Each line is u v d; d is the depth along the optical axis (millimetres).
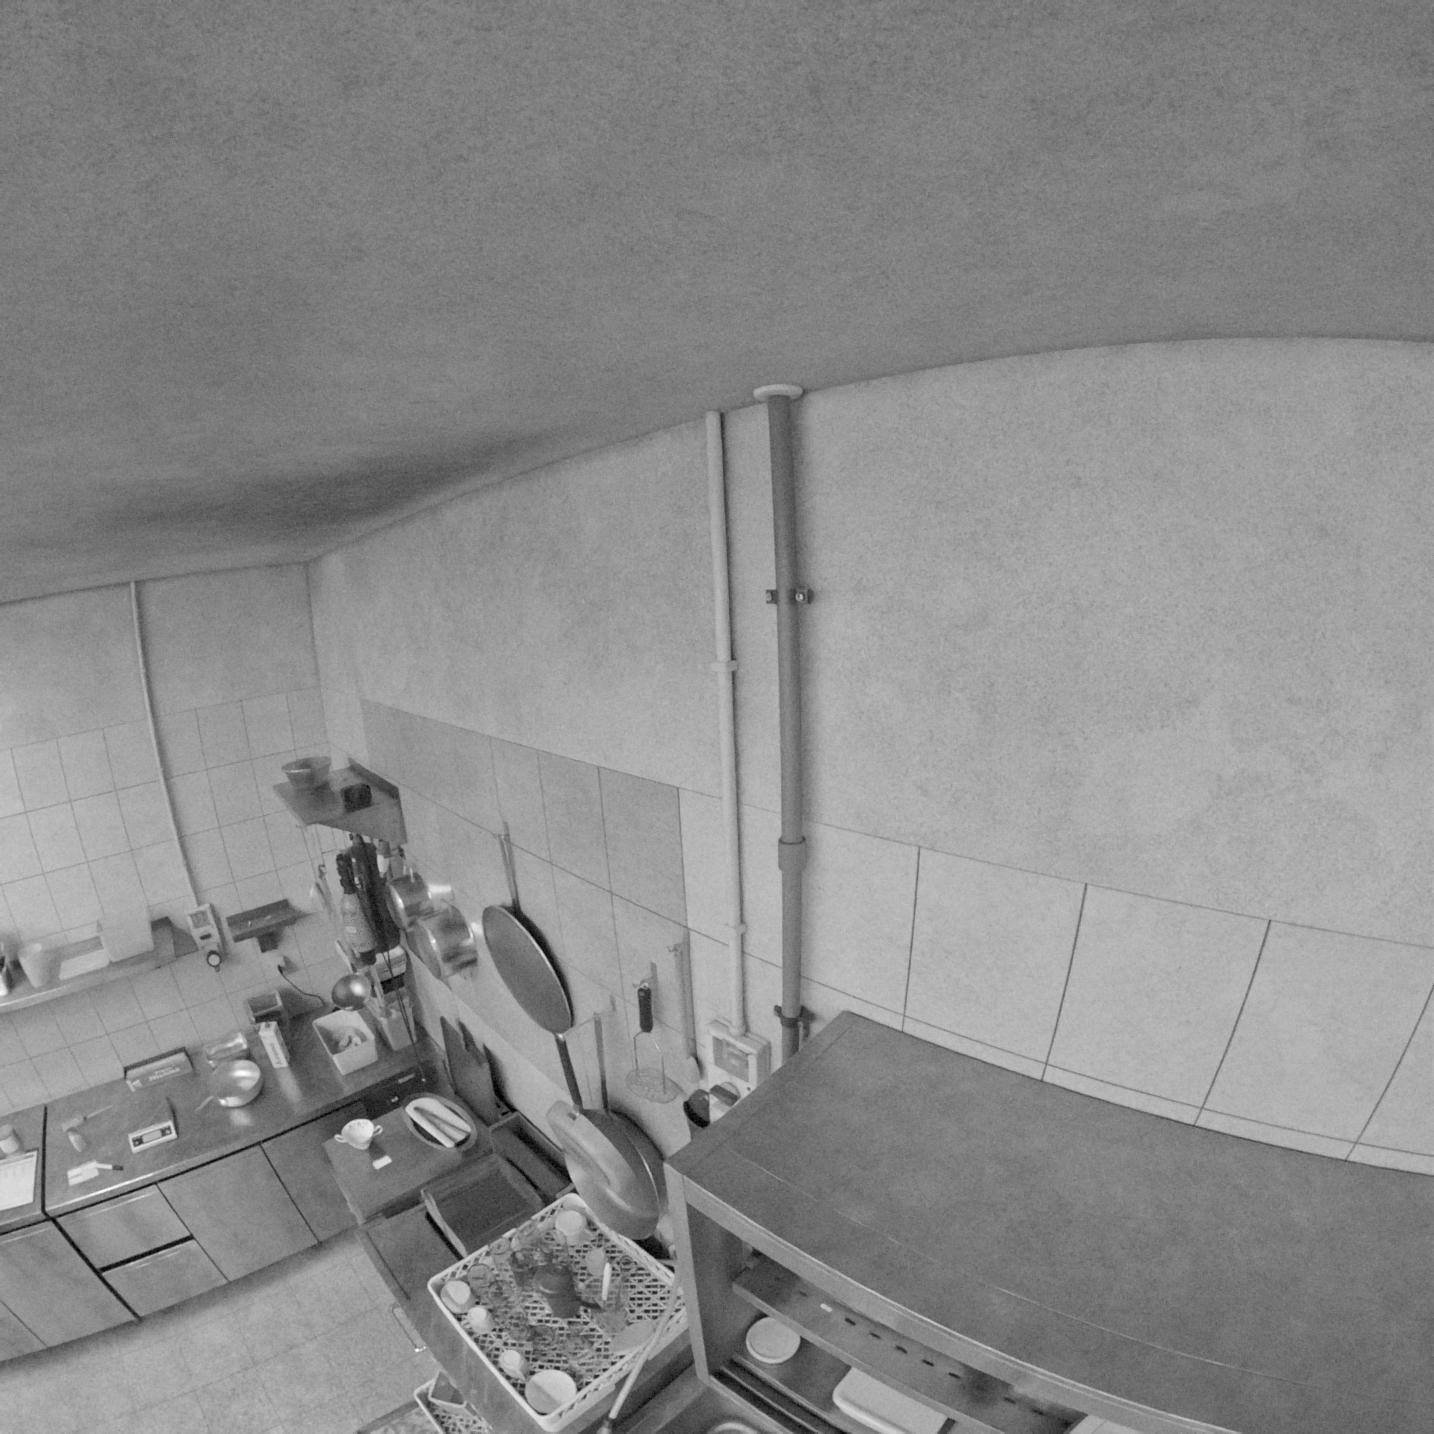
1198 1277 342
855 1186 548
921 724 706
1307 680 420
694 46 171
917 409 631
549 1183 1579
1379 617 363
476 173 246
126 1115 1562
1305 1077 432
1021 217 292
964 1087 670
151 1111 1625
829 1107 667
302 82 147
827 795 814
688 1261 624
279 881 2417
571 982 1386
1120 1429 262
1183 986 531
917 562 672
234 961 2254
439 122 199
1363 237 193
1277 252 248
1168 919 539
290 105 158
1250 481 424
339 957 2640
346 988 2042
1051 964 637
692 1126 1123
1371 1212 311
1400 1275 230
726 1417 1095
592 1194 1392
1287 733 439
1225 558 455
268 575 2271
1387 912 377
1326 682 407
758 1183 564
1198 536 469
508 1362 964
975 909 695
